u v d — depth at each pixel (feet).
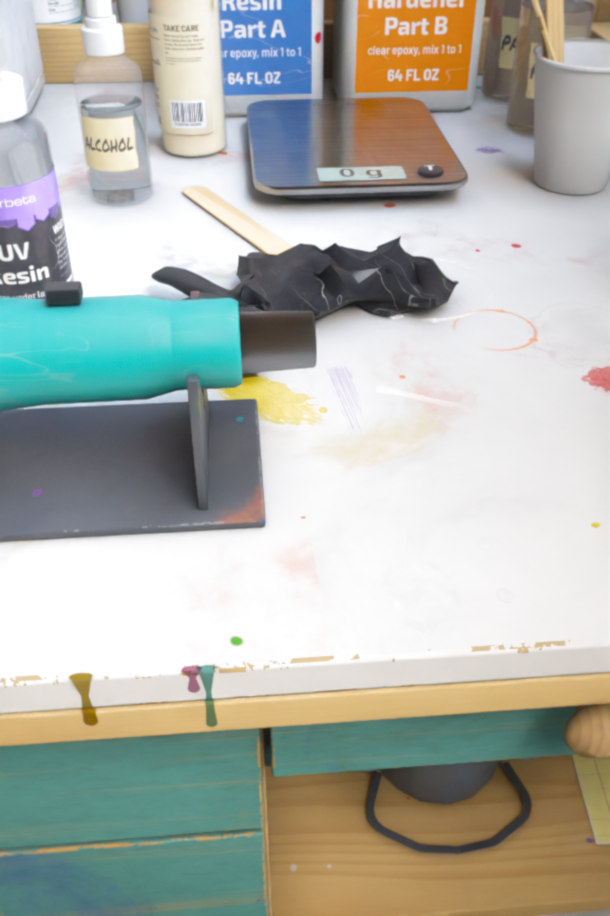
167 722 1.075
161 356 1.140
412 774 2.451
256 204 2.086
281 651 1.045
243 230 1.950
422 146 2.227
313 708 1.083
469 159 2.325
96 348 1.126
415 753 1.437
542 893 2.292
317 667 1.038
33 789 1.408
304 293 1.620
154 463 1.300
